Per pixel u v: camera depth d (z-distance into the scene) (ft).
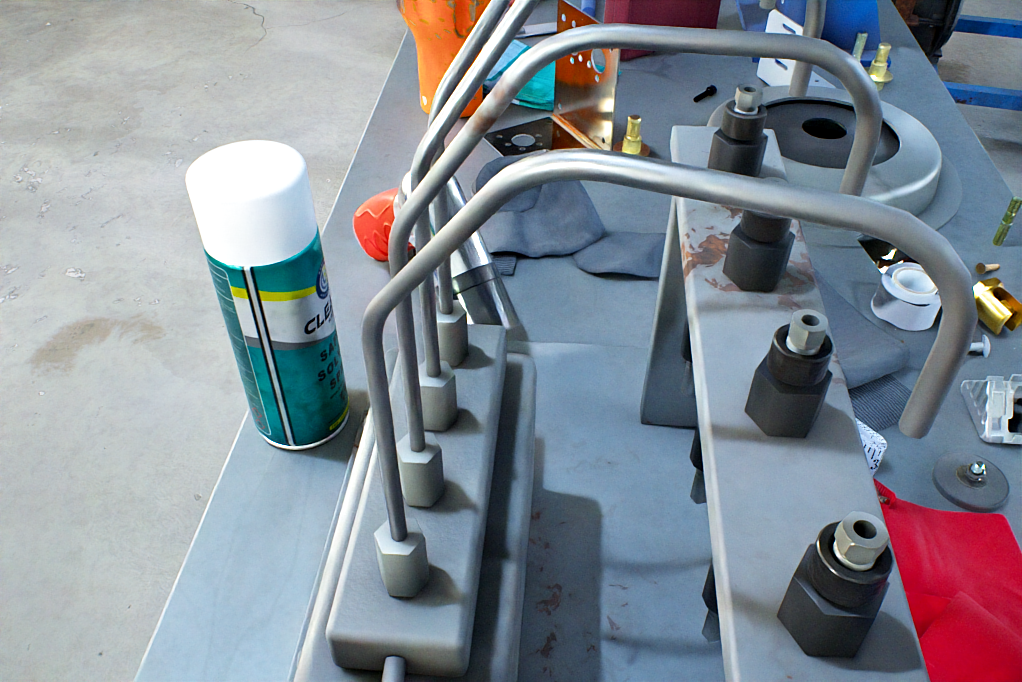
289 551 1.625
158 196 7.584
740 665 0.725
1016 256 2.308
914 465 1.780
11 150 8.157
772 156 1.333
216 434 5.550
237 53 9.731
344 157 8.075
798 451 0.898
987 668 1.384
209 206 1.405
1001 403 1.815
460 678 1.032
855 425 0.925
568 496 1.688
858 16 3.114
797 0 3.177
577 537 1.618
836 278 2.236
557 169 0.545
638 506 1.670
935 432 1.847
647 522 1.643
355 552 1.065
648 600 1.521
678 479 1.719
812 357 0.846
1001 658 1.392
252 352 1.616
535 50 0.698
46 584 4.745
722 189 0.513
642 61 3.181
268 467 1.773
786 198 0.503
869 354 1.945
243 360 1.650
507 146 2.707
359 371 1.980
